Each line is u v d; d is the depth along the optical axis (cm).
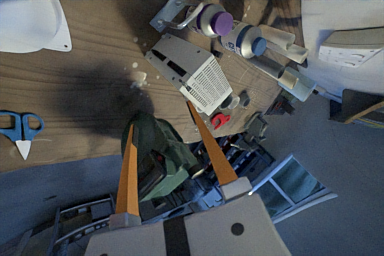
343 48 36.3
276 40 36.2
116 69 27.1
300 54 37.4
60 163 128.9
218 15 21.1
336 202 135.7
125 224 8.3
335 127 133.0
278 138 188.2
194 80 21.0
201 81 22.0
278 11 37.6
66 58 19.8
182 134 58.1
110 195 229.0
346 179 129.5
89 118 30.4
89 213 213.0
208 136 12.0
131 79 30.7
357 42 34.9
